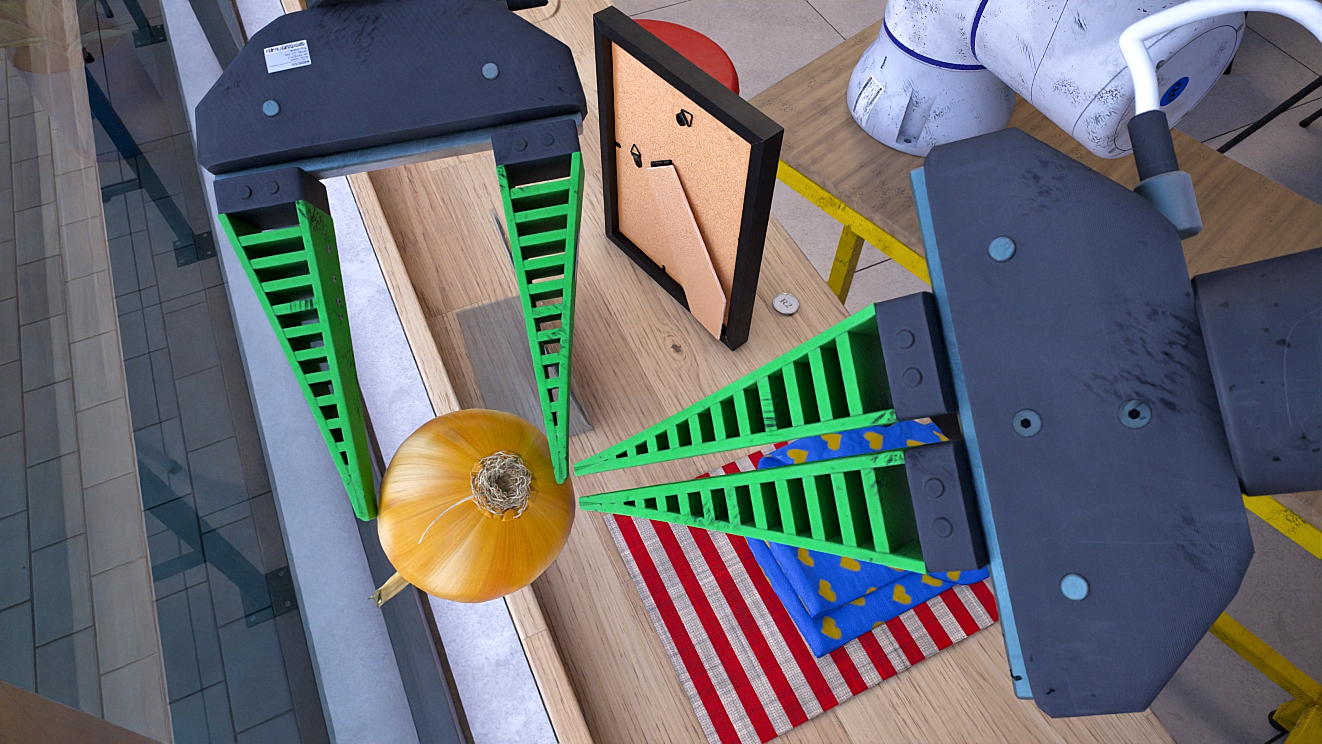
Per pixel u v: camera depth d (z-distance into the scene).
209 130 0.283
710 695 0.531
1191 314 0.167
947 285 0.194
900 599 0.565
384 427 1.104
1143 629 0.171
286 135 0.282
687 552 0.586
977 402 0.190
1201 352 0.166
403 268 0.677
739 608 0.563
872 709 0.529
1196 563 0.166
